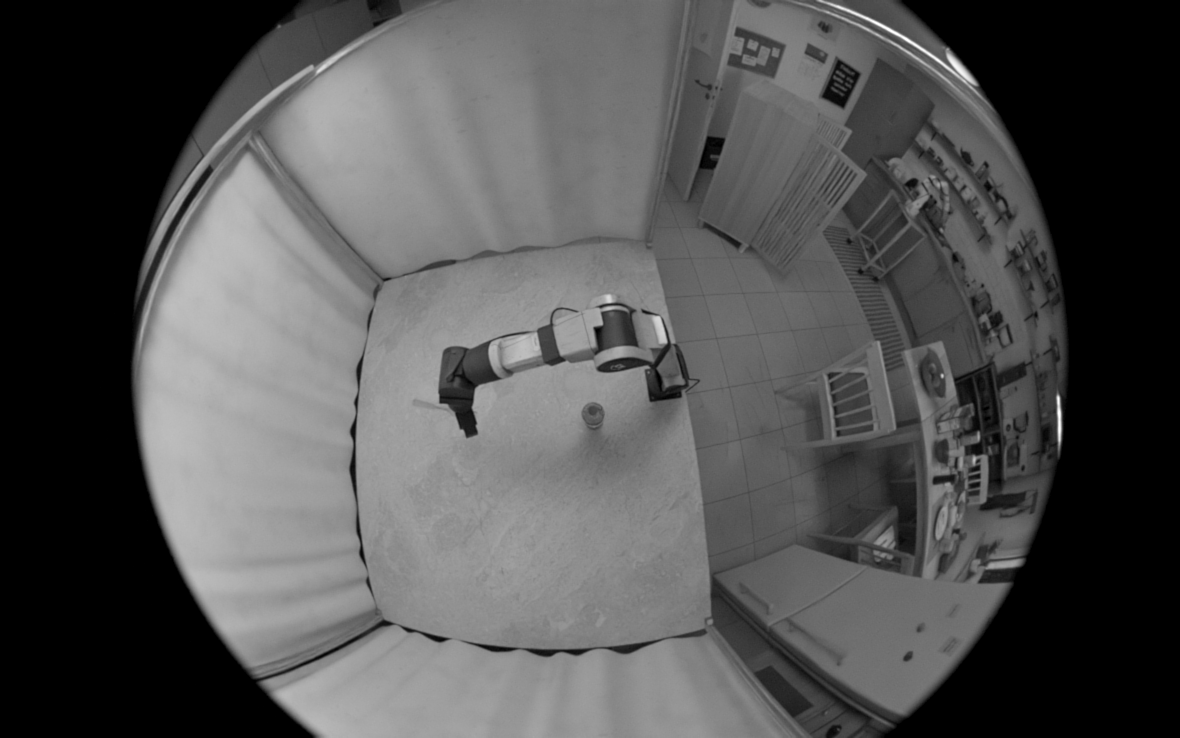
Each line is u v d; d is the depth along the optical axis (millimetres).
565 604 549
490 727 184
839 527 1306
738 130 1184
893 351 1741
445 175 571
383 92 287
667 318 803
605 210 790
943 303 1240
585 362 758
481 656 445
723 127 2133
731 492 1439
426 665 334
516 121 467
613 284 839
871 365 832
